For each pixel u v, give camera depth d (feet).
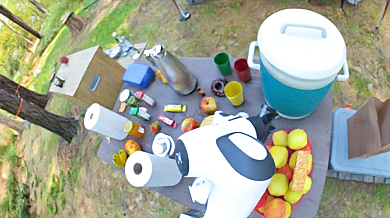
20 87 11.543
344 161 2.218
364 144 1.678
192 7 8.432
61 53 19.023
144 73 3.107
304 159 1.292
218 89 2.512
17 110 5.722
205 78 2.745
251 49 1.665
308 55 1.044
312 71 1.011
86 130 8.492
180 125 2.623
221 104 2.453
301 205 1.493
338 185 3.050
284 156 1.453
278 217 1.272
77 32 18.403
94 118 2.455
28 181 11.431
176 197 2.213
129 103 3.001
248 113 2.225
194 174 0.855
